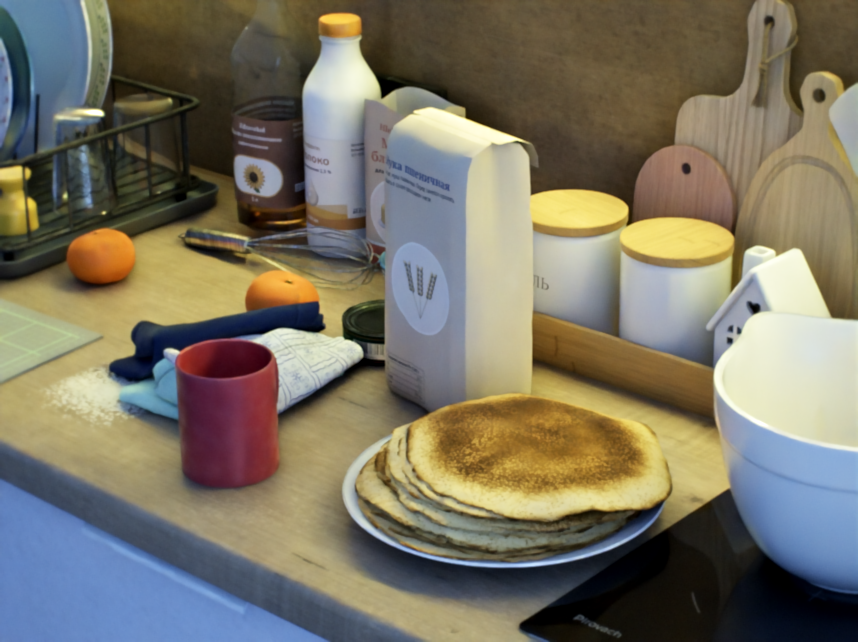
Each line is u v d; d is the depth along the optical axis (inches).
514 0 77.38
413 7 80.89
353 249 79.91
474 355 66.78
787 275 67.40
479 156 64.56
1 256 82.28
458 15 79.46
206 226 85.91
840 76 68.96
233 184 90.85
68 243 81.74
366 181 80.45
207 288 79.52
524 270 67.08
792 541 56.09
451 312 66.42
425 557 60.16
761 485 55.83
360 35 80.31
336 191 81.12
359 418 68.84
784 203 70.04
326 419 68.76
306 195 82.32
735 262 71.86
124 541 64.34
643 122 75.14
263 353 65.06
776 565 59.38
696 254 68.81
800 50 69.70
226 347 65.54
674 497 63.65
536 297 72.83
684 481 64.64
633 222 74.60
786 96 69.80
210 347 65.39
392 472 61.10
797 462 54.37
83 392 70.64
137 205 84.85
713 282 69.30
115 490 63.92
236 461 63.78
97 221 83.27
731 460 56.98
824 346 61.69
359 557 60.14
